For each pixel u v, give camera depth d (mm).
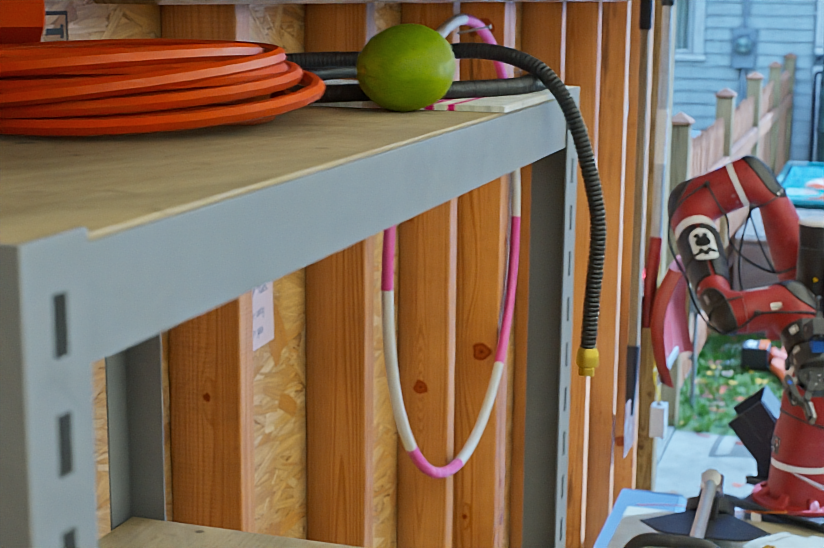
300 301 1987
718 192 3127
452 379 2420
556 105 1096
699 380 6860
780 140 12066
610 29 3825
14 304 420
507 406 3189
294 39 1904
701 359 7380
